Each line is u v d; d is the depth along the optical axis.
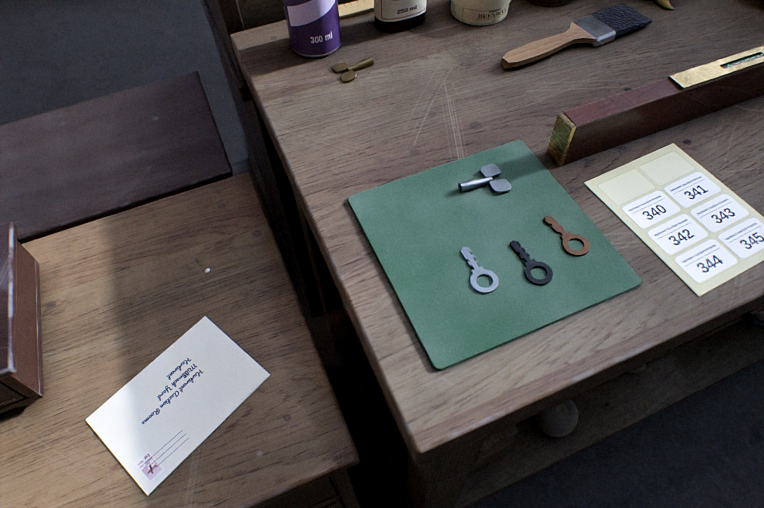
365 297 0.453
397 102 0.605
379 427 1.042
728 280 0.448
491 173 0.522
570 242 0.474
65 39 2.295
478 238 0.480
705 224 0.482
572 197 0.510
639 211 0.494
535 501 1.132
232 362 0.578
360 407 1.270
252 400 0.553
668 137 0.555
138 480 0.507
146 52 2.204
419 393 0.400
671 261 0.461
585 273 0.454
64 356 0.591
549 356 0.414
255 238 0.681
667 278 0.452
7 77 2.143
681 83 0.522
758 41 0.653
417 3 0.668
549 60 0.642
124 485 0.506
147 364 0.582
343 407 1.272
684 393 1.057
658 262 0.462
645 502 1.121
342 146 0.565
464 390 0.400
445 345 0.419
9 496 0.503
